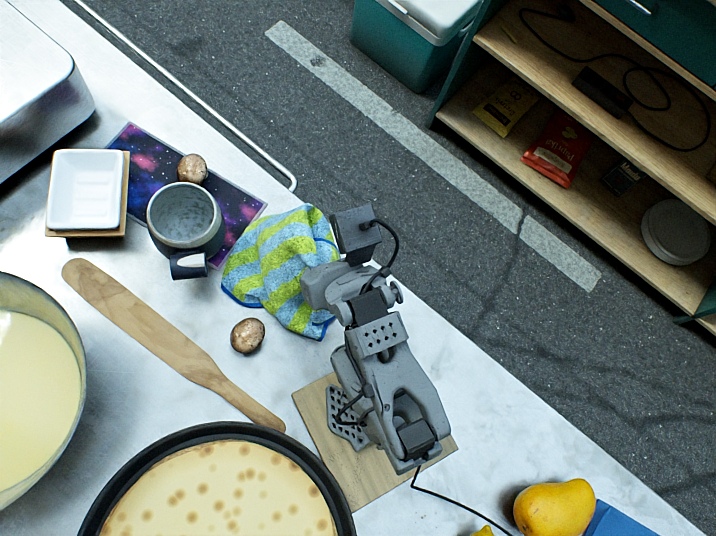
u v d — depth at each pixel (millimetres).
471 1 1691
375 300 486
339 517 644
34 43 672
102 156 700
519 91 1858
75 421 524
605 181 1817
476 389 727
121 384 656
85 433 633
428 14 1649
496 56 1489
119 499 613
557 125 1829
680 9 1101
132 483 620
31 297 578
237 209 753
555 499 640
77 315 674
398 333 485
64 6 816
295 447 647
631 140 1458
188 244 639
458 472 688
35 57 666
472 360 740
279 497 626
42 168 728
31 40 673
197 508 608
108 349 667
